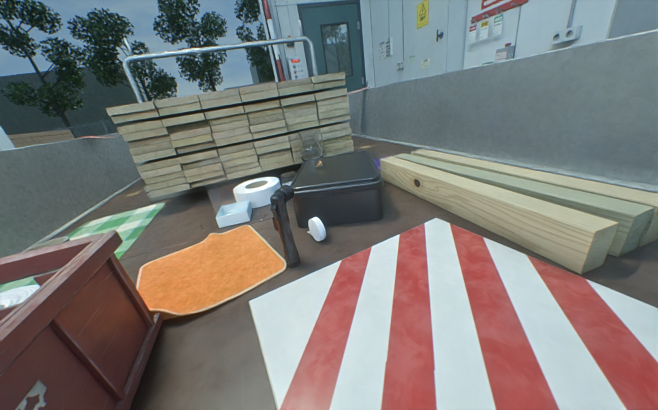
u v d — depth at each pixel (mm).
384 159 786
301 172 670
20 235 751
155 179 812
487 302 316
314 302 364
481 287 340
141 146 785
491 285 340
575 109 595
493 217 445
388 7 3028
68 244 294
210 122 808
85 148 1161
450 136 982
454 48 2195
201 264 512
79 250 297
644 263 336
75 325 230
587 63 554
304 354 292
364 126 1657
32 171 852
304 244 525
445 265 391
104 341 259
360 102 1620
